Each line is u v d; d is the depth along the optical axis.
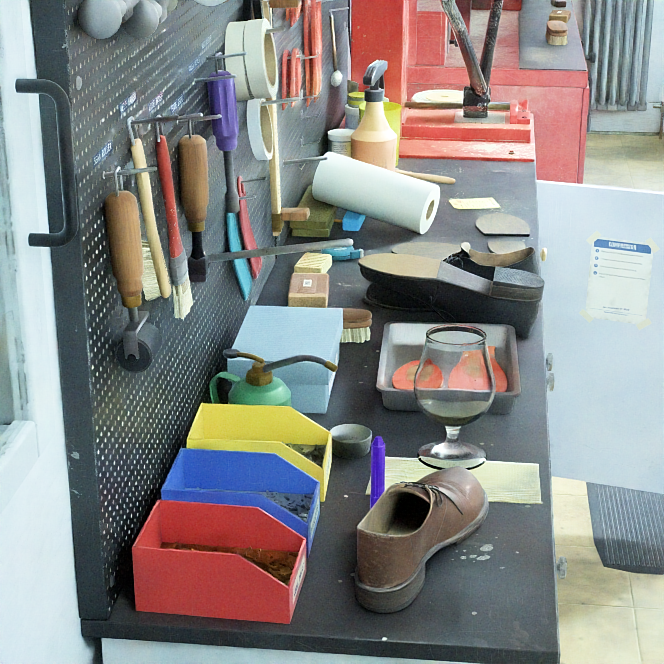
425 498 1.504
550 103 4.042
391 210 2.574
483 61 3.192
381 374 1.928
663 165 6.217
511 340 2.040
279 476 1.632
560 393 3.200
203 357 1.870
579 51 4.244
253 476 1.636
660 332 3.071
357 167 2.602
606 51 6.465
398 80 3.159
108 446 1.417
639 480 3.211
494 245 2.519
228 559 1.420
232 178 1.858
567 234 3.063
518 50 4.279
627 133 6.719
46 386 0.971
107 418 1.408
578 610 2.992
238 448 1.656
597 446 3.216
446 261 2.253
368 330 2.136
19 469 0.922
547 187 3.041
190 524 1.526
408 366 2.011
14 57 0.878
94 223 1.332
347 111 3.079
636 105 6.569
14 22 0.876
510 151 3.119
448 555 1.561
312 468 1.658
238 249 2.025
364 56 3.148
